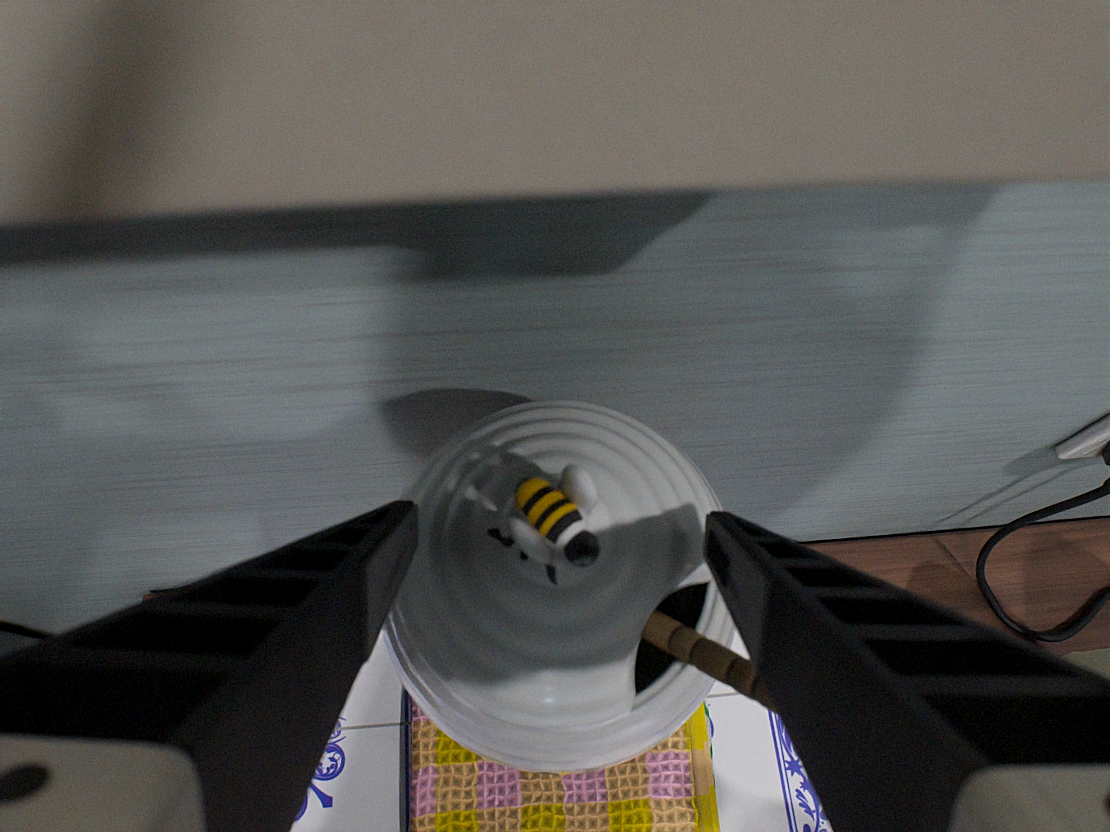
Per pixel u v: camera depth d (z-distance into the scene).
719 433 0.306
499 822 0.406
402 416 0.264
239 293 0.187
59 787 0.054
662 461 0.174
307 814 0.416
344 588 0.106
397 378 0.237
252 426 0.261
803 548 0.132
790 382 0.266
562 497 0.141
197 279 0.180
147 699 0.076
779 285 0.206
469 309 0.204
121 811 0.052
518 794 0.412
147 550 0.392
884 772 0.075
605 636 0.150
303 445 0.280
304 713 0.089
